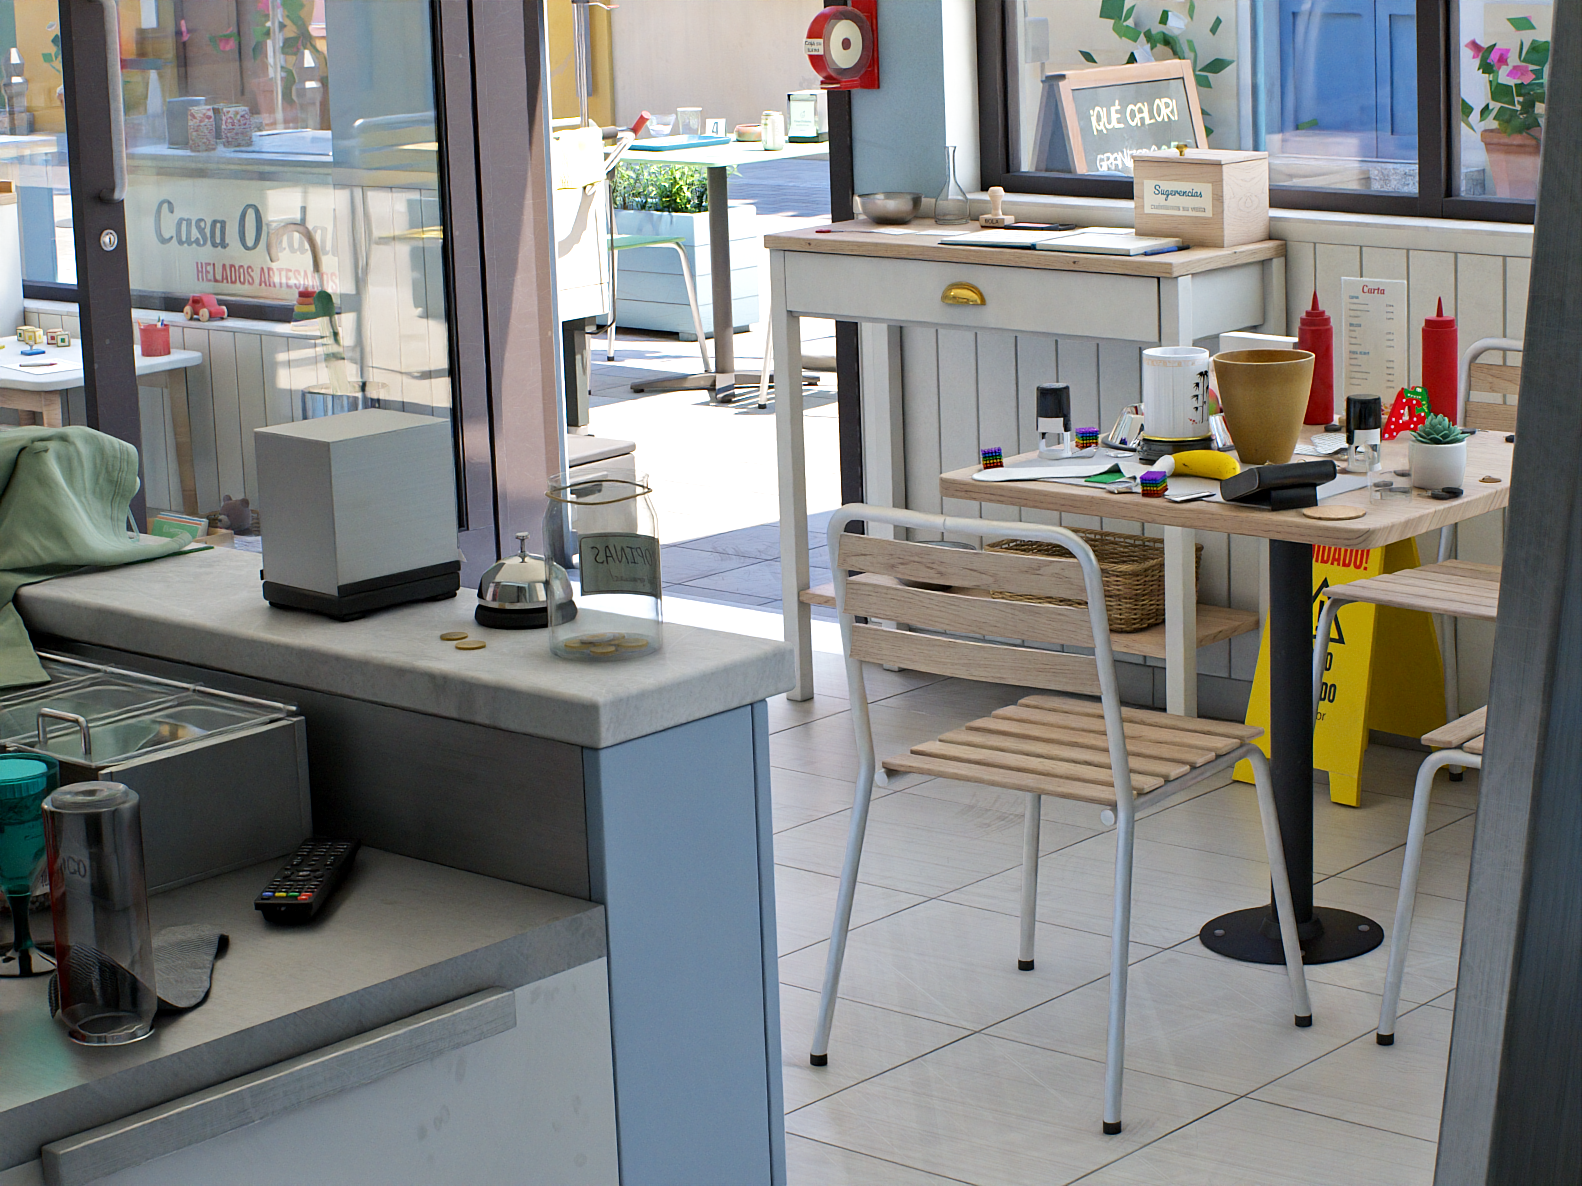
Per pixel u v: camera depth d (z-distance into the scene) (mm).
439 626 2842
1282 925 4906
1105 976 5191
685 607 7741
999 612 4553
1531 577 1411
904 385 6995
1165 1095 4690
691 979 2706
